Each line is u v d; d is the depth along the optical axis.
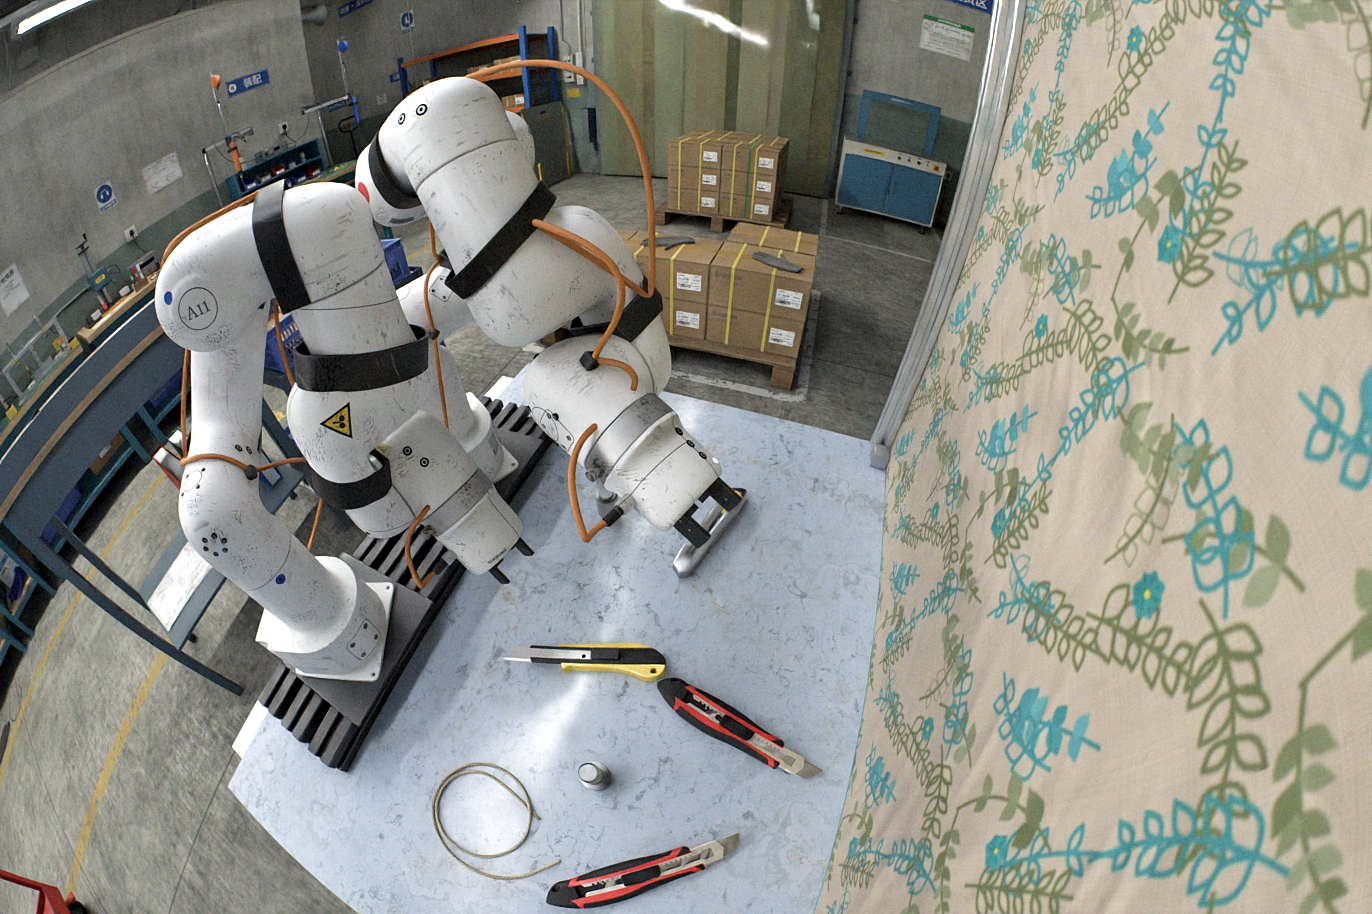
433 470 0.371
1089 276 0.204
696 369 2.040
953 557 0.358
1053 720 0.157
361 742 0.400
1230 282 0.087
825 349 2.181
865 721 0.432
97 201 1.027
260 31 1.528
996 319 0.358
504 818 0.370
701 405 0.805
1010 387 0.313
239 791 0.317
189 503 0.238
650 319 0.340
